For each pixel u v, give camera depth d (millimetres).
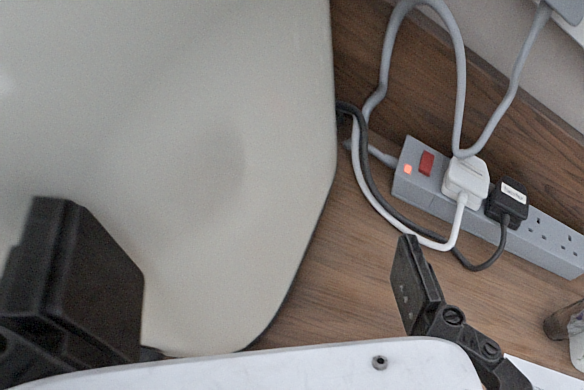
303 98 158
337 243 263
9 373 53
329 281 252
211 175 107
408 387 69
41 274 60
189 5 82
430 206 307
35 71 59
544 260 362
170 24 78
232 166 116
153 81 78
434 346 79
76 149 69
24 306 56
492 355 112
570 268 369
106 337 72
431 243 284
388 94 271
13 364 53
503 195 297
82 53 64
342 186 278
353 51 243
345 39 236
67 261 64
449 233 323
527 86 262
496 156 312
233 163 116
